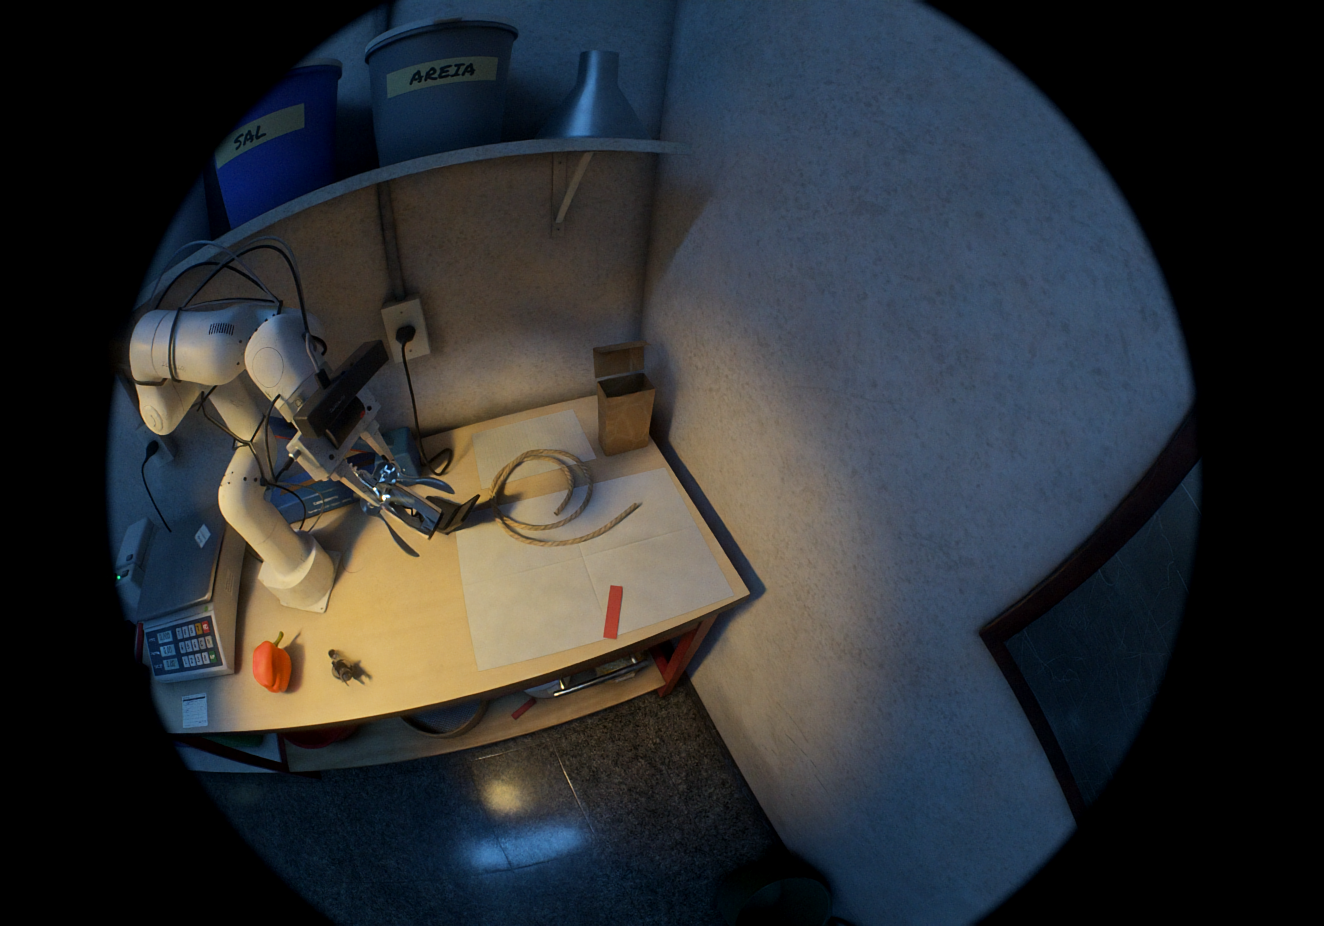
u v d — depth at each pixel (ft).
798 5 0.655
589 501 2.450
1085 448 0.589
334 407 0.935
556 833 2.969
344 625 1.681
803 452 1.724
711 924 2.273
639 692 3.625
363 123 1.060
